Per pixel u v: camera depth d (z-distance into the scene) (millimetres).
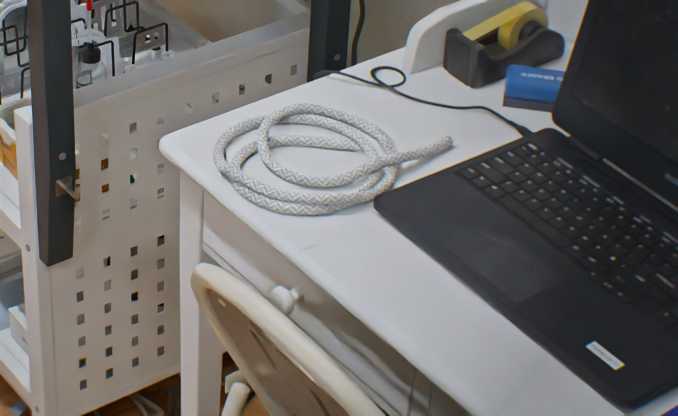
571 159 1758
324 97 1902
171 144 1821
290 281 1721
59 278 2223
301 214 1701
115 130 2157
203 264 1578
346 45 2274
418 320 1559
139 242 2279
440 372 1499
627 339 1502
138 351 2382
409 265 1632
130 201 2251
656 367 1467
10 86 2485
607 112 1740
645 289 1562
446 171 1741
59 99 2024
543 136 1797
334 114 1849
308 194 1698
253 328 1555
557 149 1775
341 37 2261
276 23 2285
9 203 2248
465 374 1492
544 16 1951
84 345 2311
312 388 1518
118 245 2258
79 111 2106
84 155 2146
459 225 1659
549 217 1666
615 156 1735
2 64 2455
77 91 2134
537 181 1721
